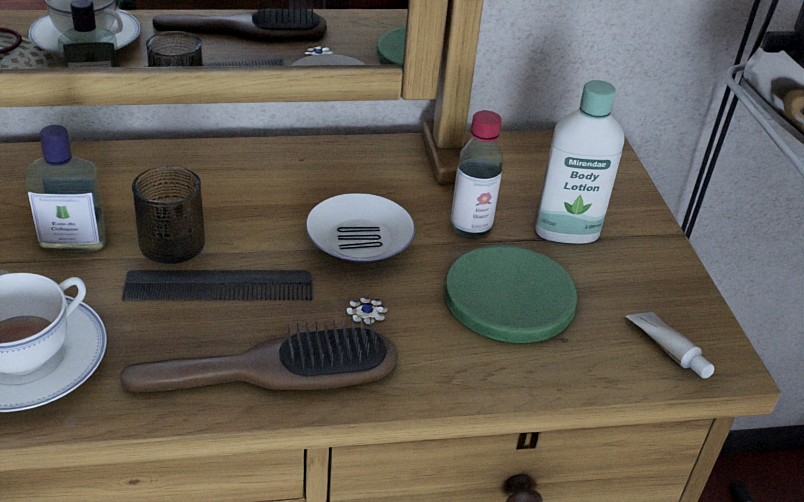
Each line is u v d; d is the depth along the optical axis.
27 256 0.928
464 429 0.819
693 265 0.988
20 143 1.074
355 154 1.103
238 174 1.057
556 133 0.933
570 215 0.977
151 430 0.775
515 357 0.868
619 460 0.916
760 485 1.674
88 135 1.119
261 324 0.878
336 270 0.943
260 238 0.974
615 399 0.836
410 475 0.882
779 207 1.358
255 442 0.789
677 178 1.296
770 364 1.582
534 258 0.958
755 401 0.855
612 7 1.115
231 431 0.780
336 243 0.963
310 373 0.808
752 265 1.426
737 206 1.345
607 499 0.956
